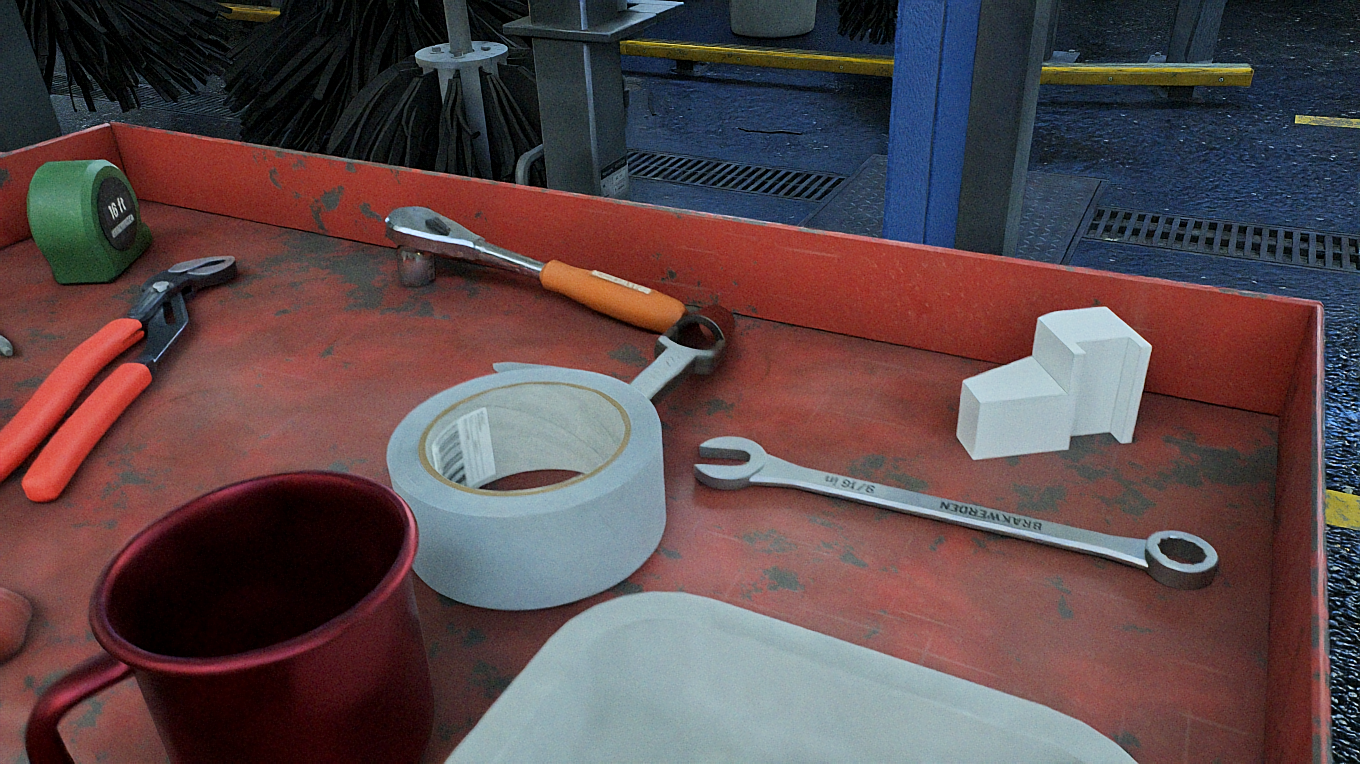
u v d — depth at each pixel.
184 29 3.606
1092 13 4.974
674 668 0.352
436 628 0.395
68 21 3.413
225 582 0.348
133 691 0.374
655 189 3.127
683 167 3.293
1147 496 0.449
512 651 0.383
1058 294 0.518
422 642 0.337
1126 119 3.532
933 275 0.544
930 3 0.795
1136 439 0.487
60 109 4.132
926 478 0.466
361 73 2.818
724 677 0.347
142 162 0.800
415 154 1.714
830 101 3.876
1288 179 2.982
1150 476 0.462
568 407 0.463
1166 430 0.492
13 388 0.569
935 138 0.900
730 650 0.345
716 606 0.356
